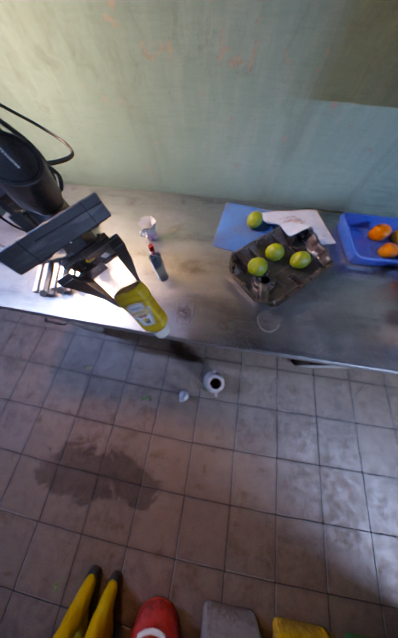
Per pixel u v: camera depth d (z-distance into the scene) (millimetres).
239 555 808
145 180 697
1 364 1184
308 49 348
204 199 694
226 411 1073
